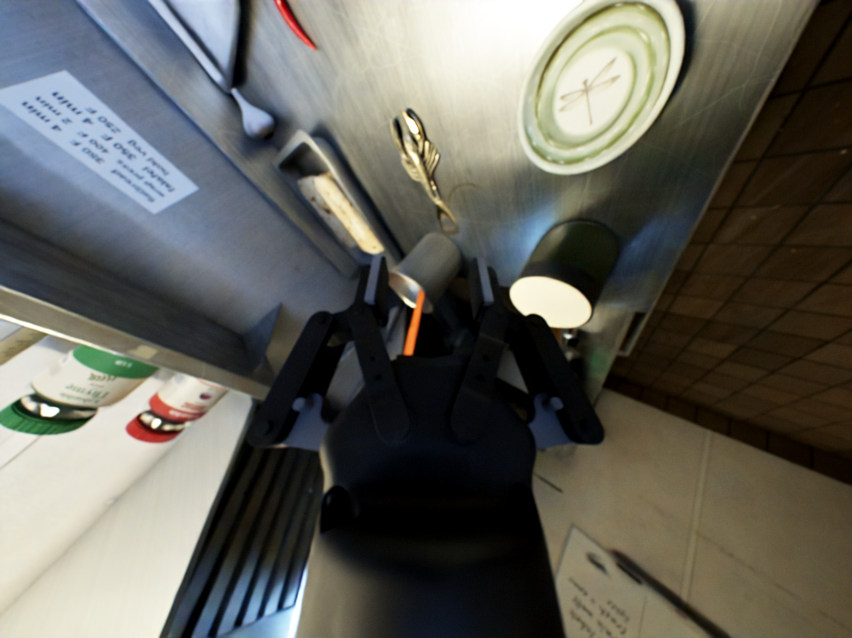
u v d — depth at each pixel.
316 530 0.061
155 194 0.428
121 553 0.397
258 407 0.535
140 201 0.418
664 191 0.177
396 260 0.535
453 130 0.238
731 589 1.125
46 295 0.256
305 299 0.683
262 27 0.279
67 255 0.364
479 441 0.077
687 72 0.130
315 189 0.482
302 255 0.644
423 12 0.179
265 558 0.524
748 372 1.160
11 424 0.288
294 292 0.655
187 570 0.325
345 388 0.886
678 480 1.412
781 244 0.740
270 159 0.504
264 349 0.486
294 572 0.571
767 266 0.802
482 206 0.293
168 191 0.438
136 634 0.295
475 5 0.159
